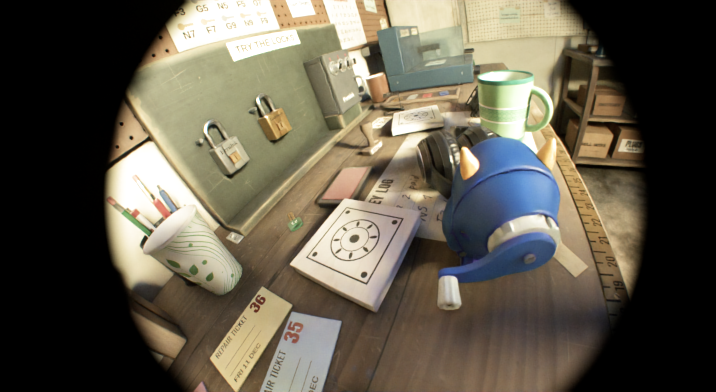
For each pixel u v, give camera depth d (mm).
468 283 173
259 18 375
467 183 126
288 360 154
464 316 152
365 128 391
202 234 200
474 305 156
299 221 306
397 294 184
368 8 790
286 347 164
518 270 107
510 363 115
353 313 180
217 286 220
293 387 136
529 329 128
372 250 203
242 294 226
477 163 122
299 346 163
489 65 891
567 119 1447
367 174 341
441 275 122
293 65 432
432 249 212
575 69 1184
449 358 132
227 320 200
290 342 167
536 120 358
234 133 333
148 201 259
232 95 318
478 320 146
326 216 302
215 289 221
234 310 210
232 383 142
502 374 112
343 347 157
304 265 210
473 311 153
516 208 98
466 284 172
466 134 240
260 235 310
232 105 322
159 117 220
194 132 270
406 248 209
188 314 217
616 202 1045
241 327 188
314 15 525
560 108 1381
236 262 253
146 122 205
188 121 259
